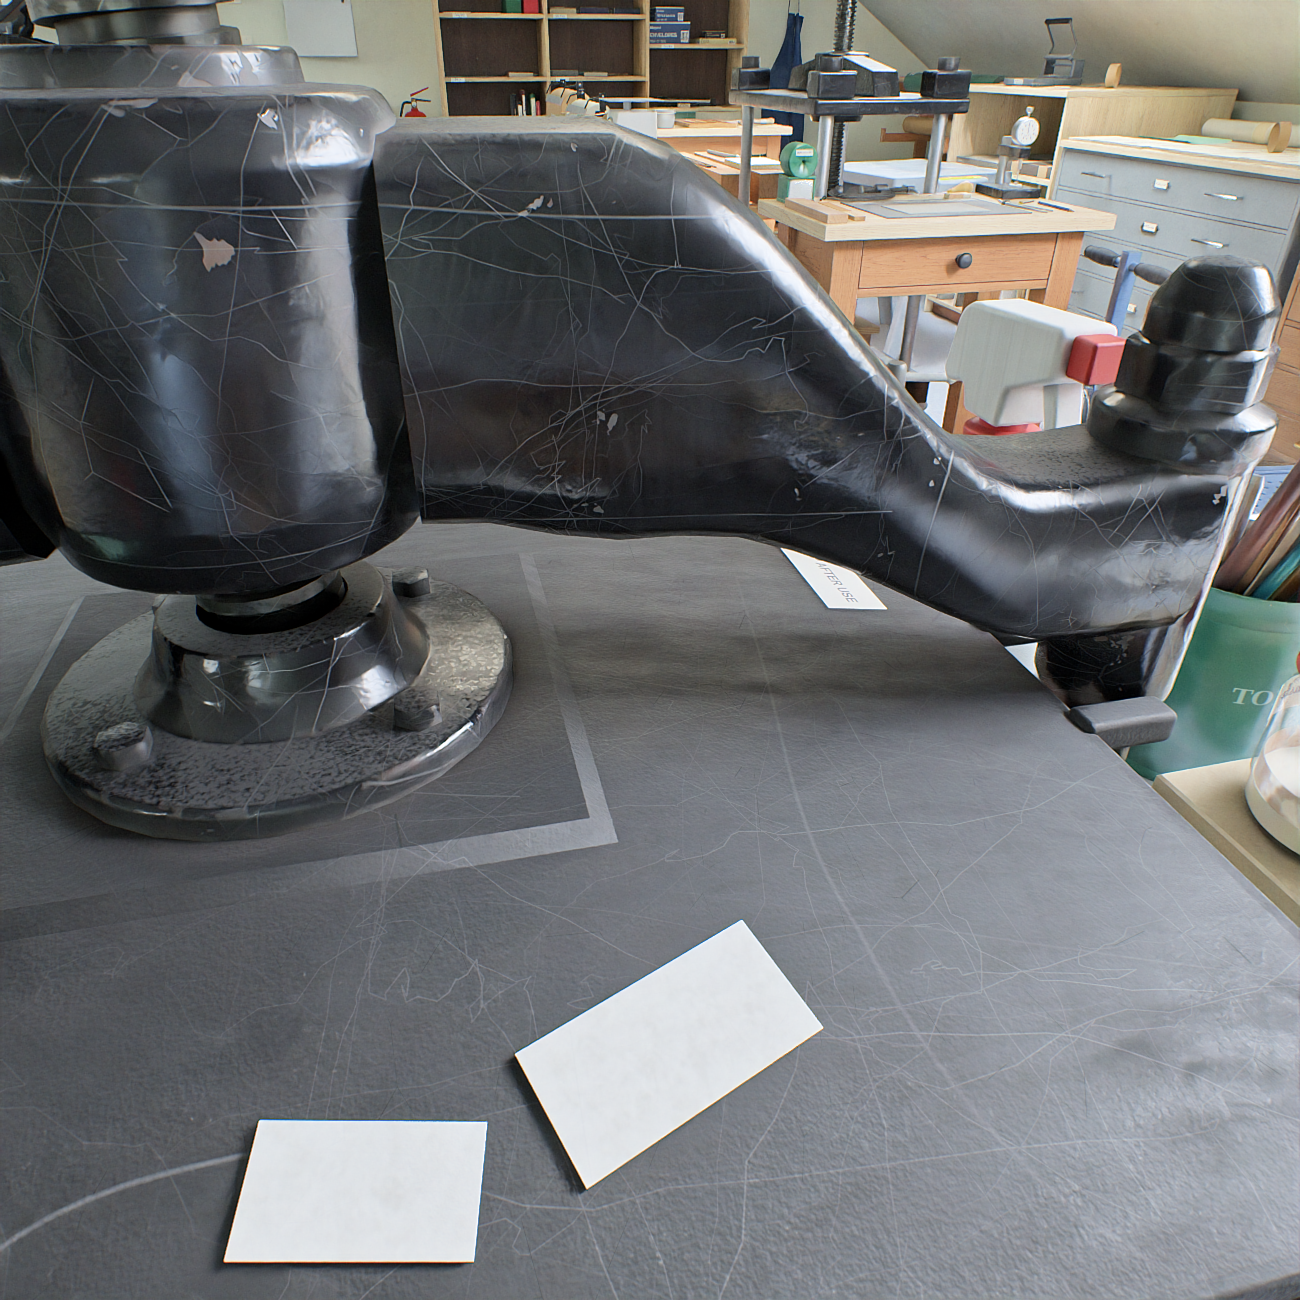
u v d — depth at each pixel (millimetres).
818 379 240
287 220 186
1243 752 516
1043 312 410
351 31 5273
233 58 189
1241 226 3074
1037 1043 210
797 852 248
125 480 200
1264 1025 220
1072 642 345
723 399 235
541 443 229
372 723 259
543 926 223
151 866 228
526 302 212
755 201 3009
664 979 213
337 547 228
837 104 2226
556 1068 198
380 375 217
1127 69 4462
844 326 241
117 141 169
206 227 178
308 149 185
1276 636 477
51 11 185
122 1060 197
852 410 247
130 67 180
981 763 298
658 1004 209
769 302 227
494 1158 188
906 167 4058
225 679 249
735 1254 178
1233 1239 184
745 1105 197
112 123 169
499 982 213
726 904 230
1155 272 1972
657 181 211
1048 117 4696
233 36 202
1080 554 293
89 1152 184
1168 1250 182
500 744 268
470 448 226
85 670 283
